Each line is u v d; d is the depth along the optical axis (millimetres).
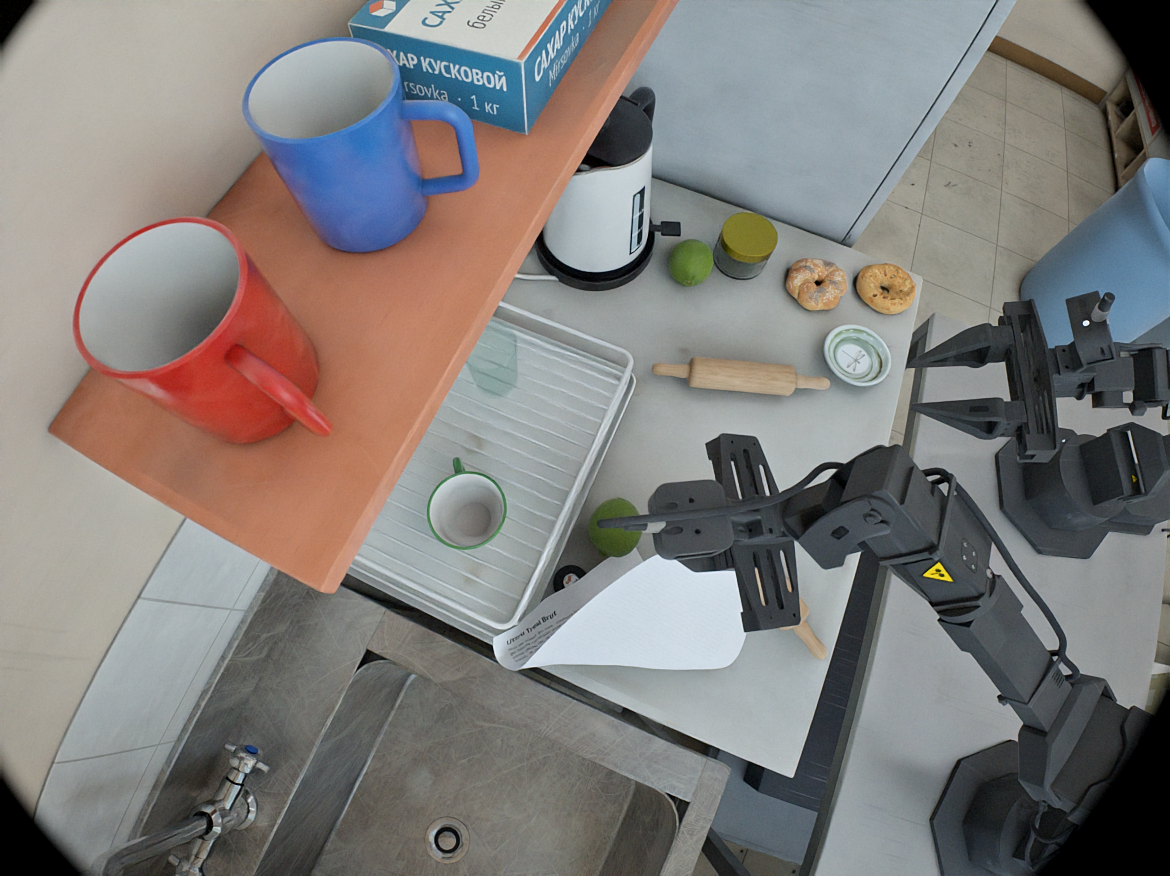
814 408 778
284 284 333
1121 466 658
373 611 680
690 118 812
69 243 273
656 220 896
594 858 774
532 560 699
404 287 332
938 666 704
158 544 426
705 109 788
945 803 633
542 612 651
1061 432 815
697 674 655
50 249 264
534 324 826
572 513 720
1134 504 726
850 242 887
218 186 354
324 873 760
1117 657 697
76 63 234
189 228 243
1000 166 2092
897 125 681
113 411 303
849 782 655
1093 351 393
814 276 830
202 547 477
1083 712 361
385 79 296
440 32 335
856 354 799
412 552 702
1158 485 617
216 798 550
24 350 270
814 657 660
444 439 757
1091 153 2152
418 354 316
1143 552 752
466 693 647
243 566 550
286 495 286
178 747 531
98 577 376
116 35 247
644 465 748
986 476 799
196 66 300
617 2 433
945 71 595
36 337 275
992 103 2234
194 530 459
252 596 586
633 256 821
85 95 247
